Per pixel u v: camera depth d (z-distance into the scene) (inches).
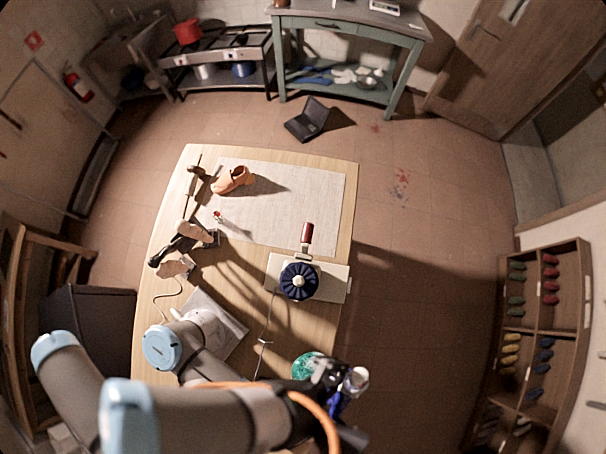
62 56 26.97
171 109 66.86
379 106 66.74
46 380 2.38
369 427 40.65
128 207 55.93
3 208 22.87
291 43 57.28
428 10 35.45
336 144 61.50
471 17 27.01
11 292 17.57
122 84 60.31
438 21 37.68
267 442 4.28
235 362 19.10
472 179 60.04
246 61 55.09
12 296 17.71
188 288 21.00
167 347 11.51
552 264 34.87
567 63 18.30
